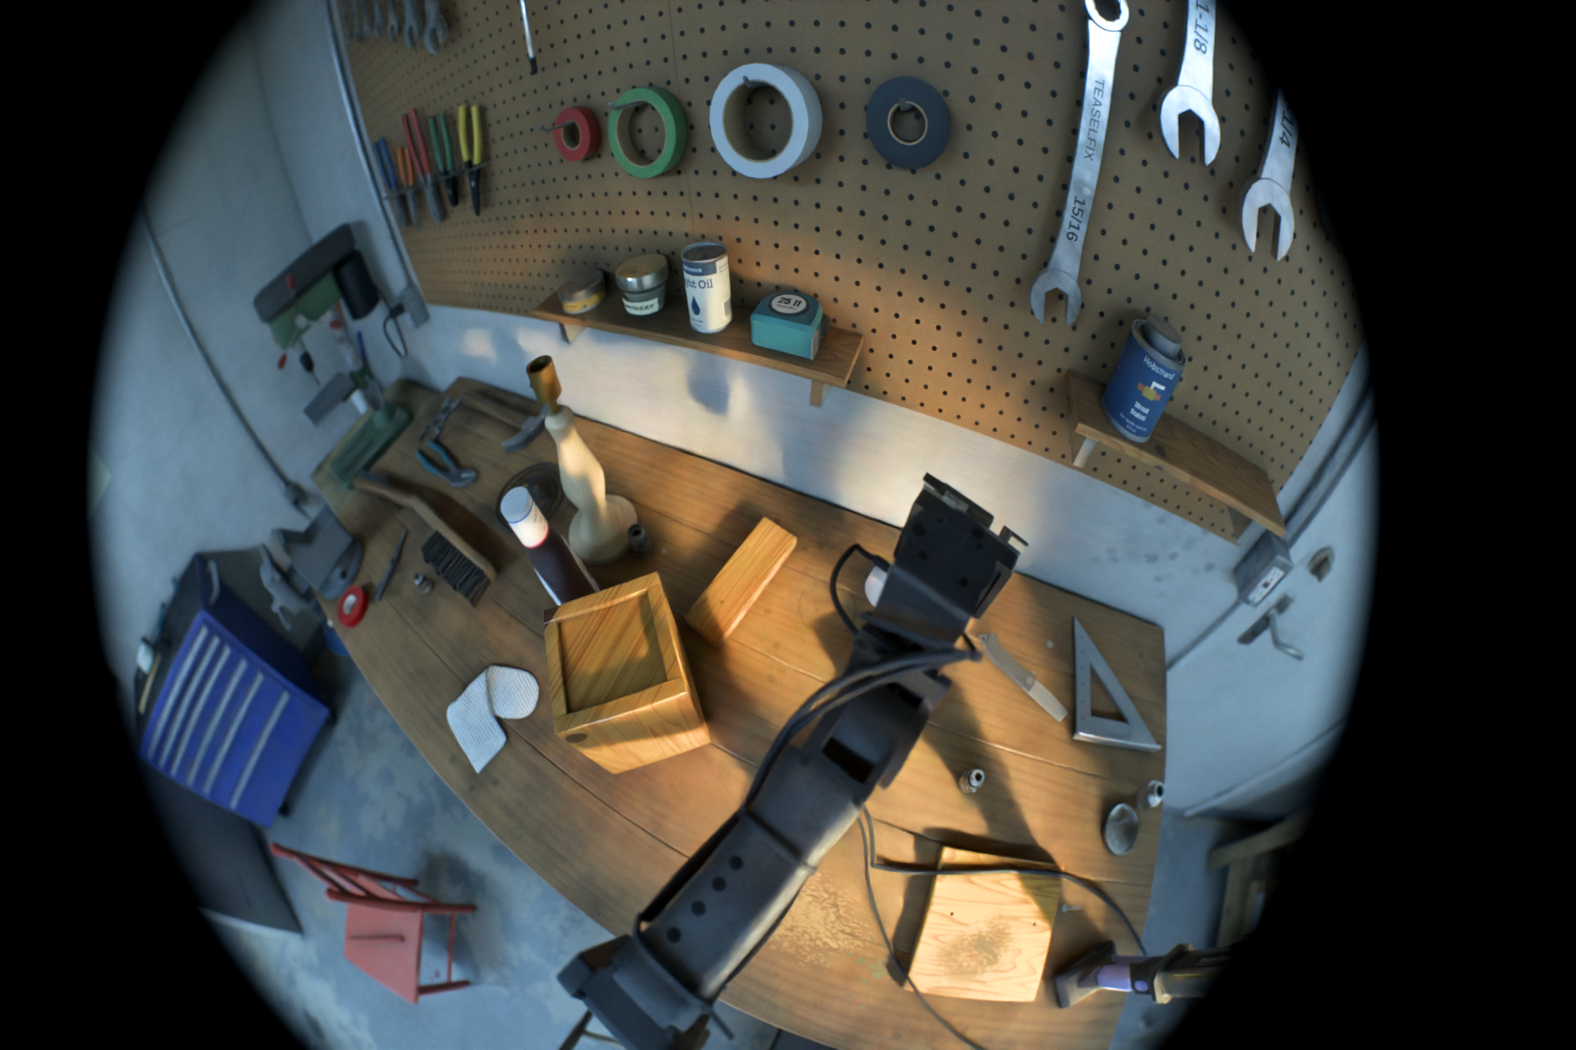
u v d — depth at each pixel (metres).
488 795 0.502
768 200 0.458
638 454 0.875
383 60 0.475
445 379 1.239
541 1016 0.797
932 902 0.381
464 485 0.862
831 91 0.347
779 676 0.597
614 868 0.451
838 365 0.481
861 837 0.456
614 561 0.730
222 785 0.707
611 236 0.587
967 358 0.466
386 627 0.666
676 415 0.824
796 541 0.727
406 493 0.831
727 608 0.645
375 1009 0.652
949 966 0.327
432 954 0.864
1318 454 0.220
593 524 0.714
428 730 0.555
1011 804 0.444
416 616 0.680
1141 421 0.315
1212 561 0.418
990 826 0.434
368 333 1.377
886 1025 0.304
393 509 0.846
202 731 0.664
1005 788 0.459
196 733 0.635
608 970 0.170
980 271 0.395
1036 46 0.226
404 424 1.182
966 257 0.394
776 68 0.314
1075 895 0.344
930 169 0.355
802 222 0.459
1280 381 0.225
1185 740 0.668
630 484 0.829
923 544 0.250
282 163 0.882
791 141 0.355
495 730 0.555
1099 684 0.510
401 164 0.628
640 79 0.410
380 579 0.732
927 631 0.248
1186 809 0.849
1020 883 0.368
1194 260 0.245
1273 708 0.436
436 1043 0.644
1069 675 0.531
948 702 0.544
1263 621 0.384
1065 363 0.401
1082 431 0.353
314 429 1.407
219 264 0.777
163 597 0.713
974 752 0.497
